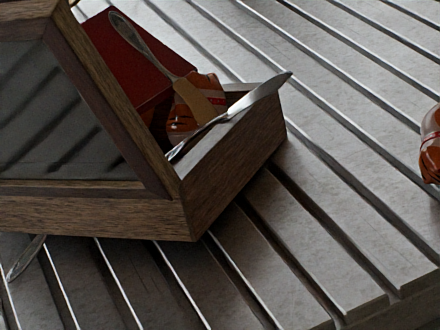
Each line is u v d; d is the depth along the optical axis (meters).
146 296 0.759
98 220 0.812
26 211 0.845
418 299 0.697
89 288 0.788
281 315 0.696
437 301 0.705
